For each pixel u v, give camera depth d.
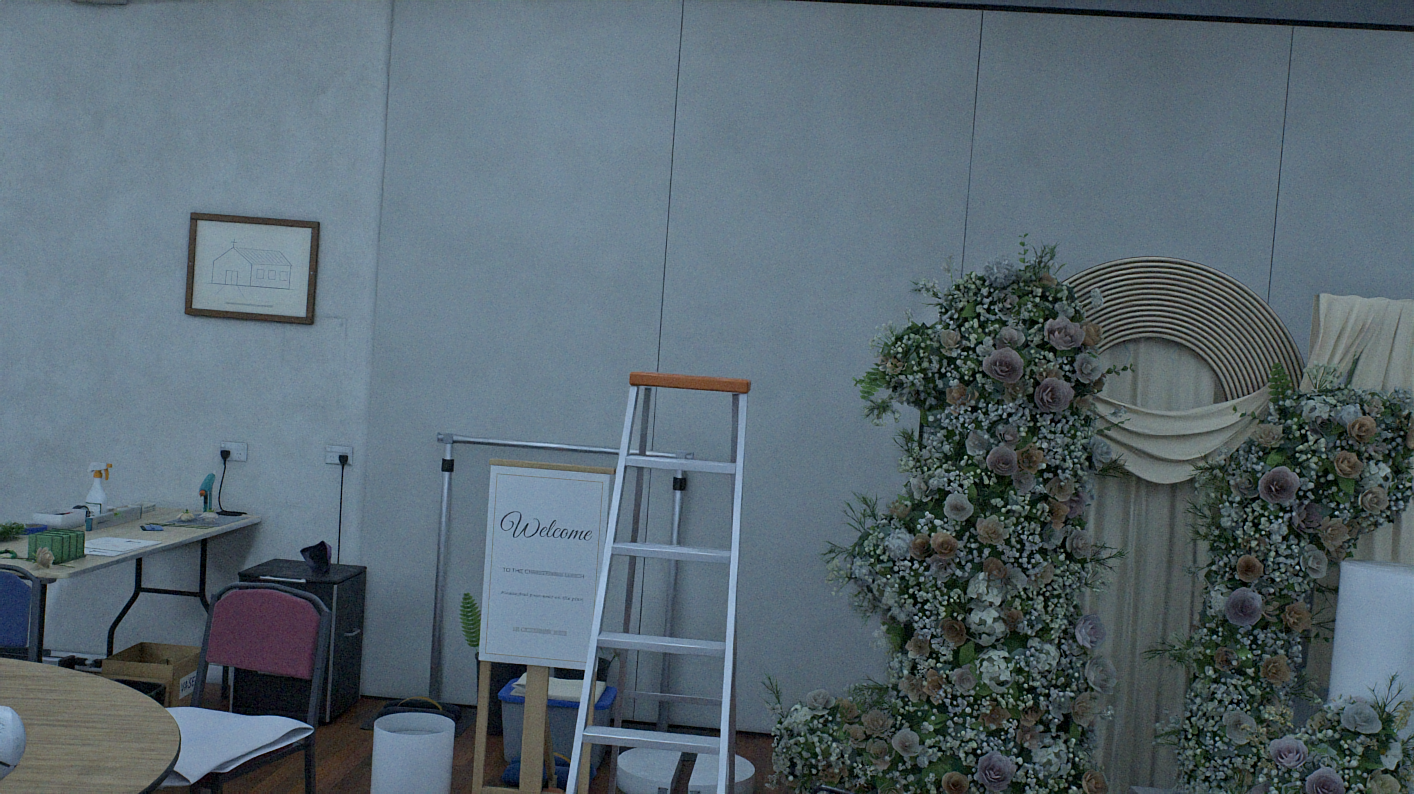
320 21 5.630
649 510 5.572
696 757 5.214
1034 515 4.383
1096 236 5.372
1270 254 5.318
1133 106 5.338
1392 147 5.262
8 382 5.814
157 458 5.772
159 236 5.729
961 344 4.443
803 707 4.499
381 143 5.631
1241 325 4.631
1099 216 5.368
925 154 5.415
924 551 4.377
